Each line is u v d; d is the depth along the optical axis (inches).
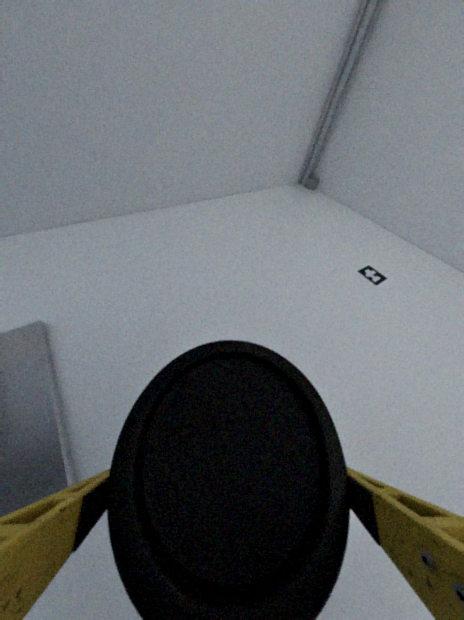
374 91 17.21
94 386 8.17
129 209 15.93
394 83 16.11
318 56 16.04
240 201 20.10
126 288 11.48
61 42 9.16
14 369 7.81
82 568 5.44
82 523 2.18
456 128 14.57
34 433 6.72
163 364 9.09
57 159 11.69
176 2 10.22
